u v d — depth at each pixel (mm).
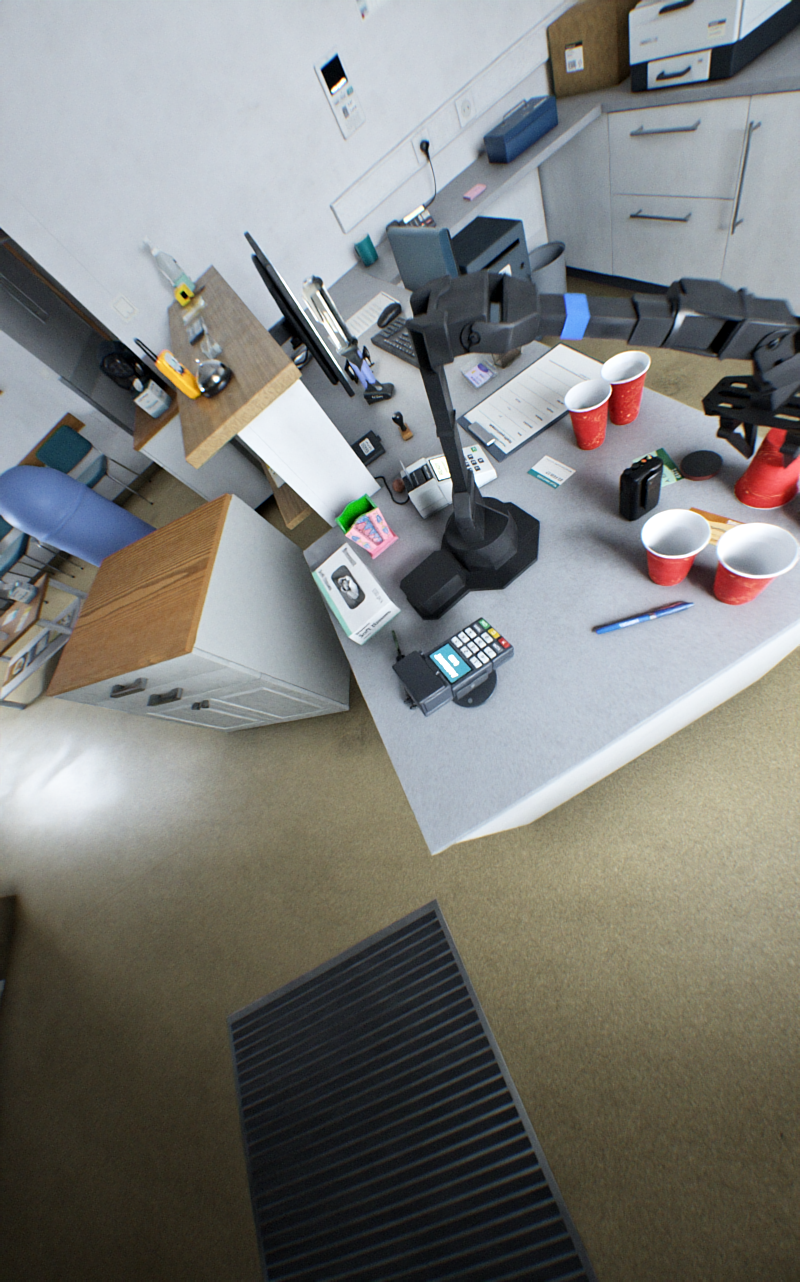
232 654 1152
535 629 646
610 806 1090
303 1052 1165
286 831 1531
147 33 1165
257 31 1252
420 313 408
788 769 950
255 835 1589
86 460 3703
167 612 1141
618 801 1086
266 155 1475
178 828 1798
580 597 634
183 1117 1238
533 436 828
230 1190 1088
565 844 1100
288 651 1385
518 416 874
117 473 3900
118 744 2303
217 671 1161
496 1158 881
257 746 1790
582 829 1097
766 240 1280
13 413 3224
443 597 728
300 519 1185
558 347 913
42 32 1083
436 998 1077
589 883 1037
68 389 3276
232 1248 1022
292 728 1740
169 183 1421
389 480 994
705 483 618
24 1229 1303
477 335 362
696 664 520
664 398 722
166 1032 1395
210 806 1766
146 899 1706
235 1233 1035
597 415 672
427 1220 882
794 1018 776
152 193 1421
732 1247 679
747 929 866
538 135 1505
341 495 963
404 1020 1087
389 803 1389
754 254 1338
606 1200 779
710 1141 754
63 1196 1295
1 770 2874
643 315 355
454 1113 952
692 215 1426
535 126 1481
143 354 1752
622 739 585
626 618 587
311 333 879
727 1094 772
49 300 3957
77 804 2242
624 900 989
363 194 1640
